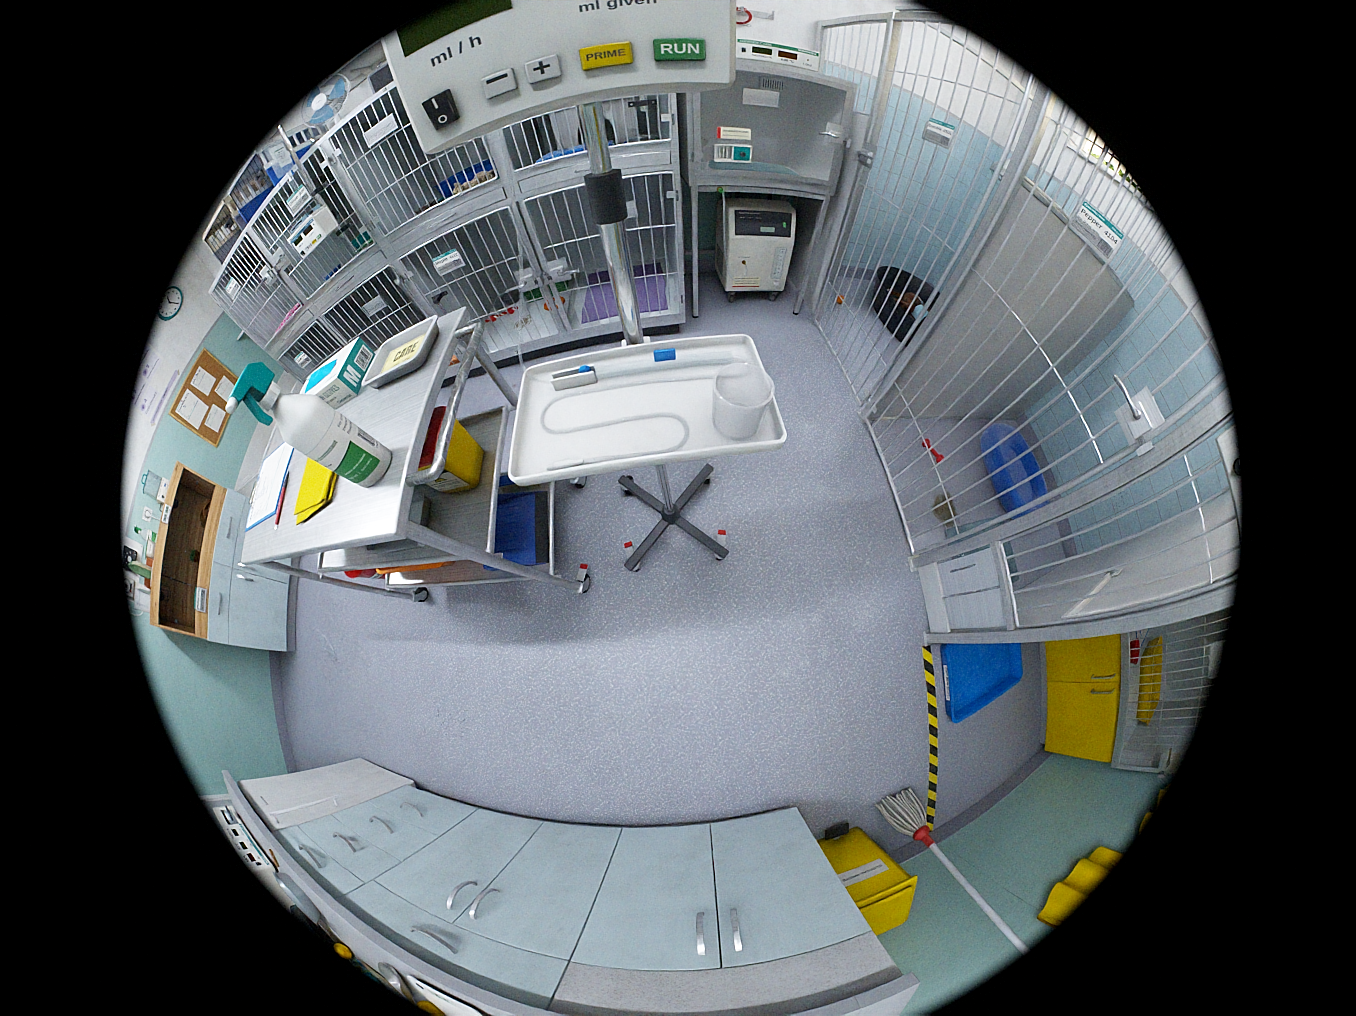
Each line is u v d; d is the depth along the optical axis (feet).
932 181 2.836
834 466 4.060
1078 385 2.484
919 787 2.478
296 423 0.563
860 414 4.331
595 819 2.642
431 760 2.791
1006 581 2.002
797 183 2.685
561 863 1.655
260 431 3.093
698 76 0.178
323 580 1.915
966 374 3.167
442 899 0.729
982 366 2.958
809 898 1.041
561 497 4.050
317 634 3.335
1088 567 2.085
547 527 3.069
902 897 1.002
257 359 2.526
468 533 1.969
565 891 1.272
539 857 1.689
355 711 2.916
